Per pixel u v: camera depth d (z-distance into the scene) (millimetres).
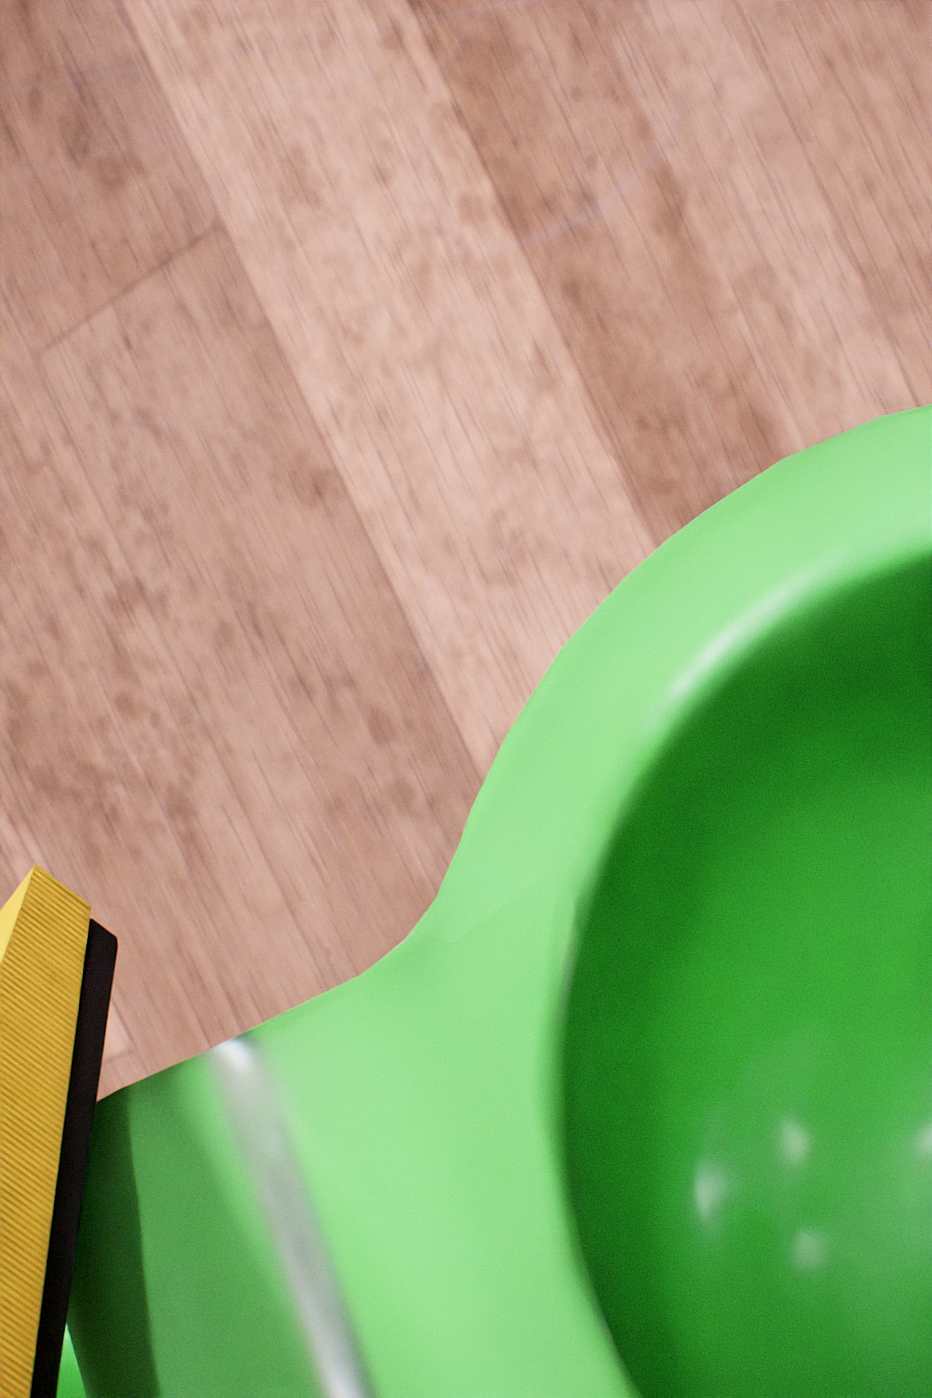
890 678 181
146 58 446
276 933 488
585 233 415
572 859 169
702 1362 180
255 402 455
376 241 434
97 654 490
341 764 469
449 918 168
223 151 444
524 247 421
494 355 429
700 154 401
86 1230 164
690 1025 184
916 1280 189
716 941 184
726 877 183
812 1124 189
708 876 182
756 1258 186
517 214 420
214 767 483
